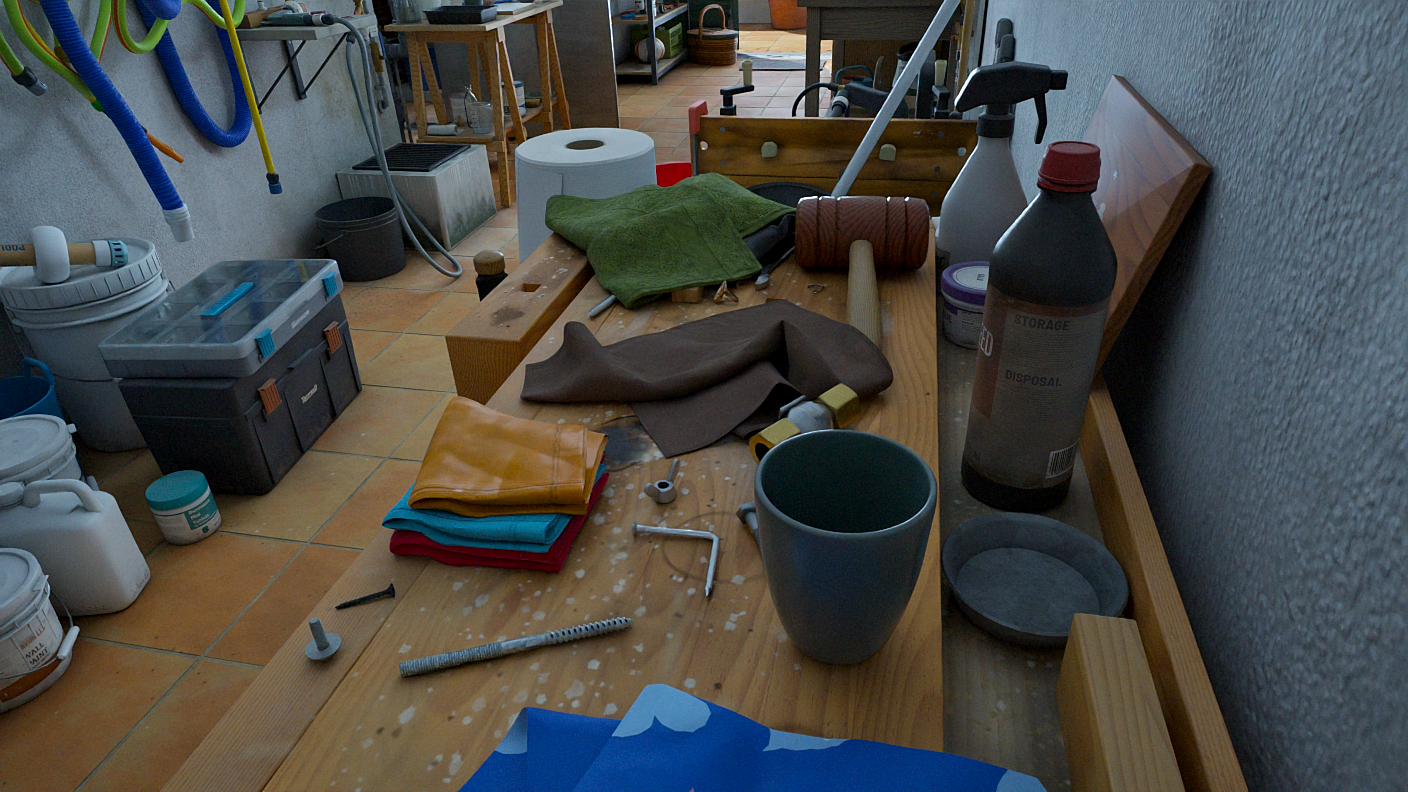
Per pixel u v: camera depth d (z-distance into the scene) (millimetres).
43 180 2165
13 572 1496
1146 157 648
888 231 816
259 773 387
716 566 495
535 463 536
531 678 429
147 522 1934
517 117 3801
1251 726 440
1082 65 1023
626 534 522
